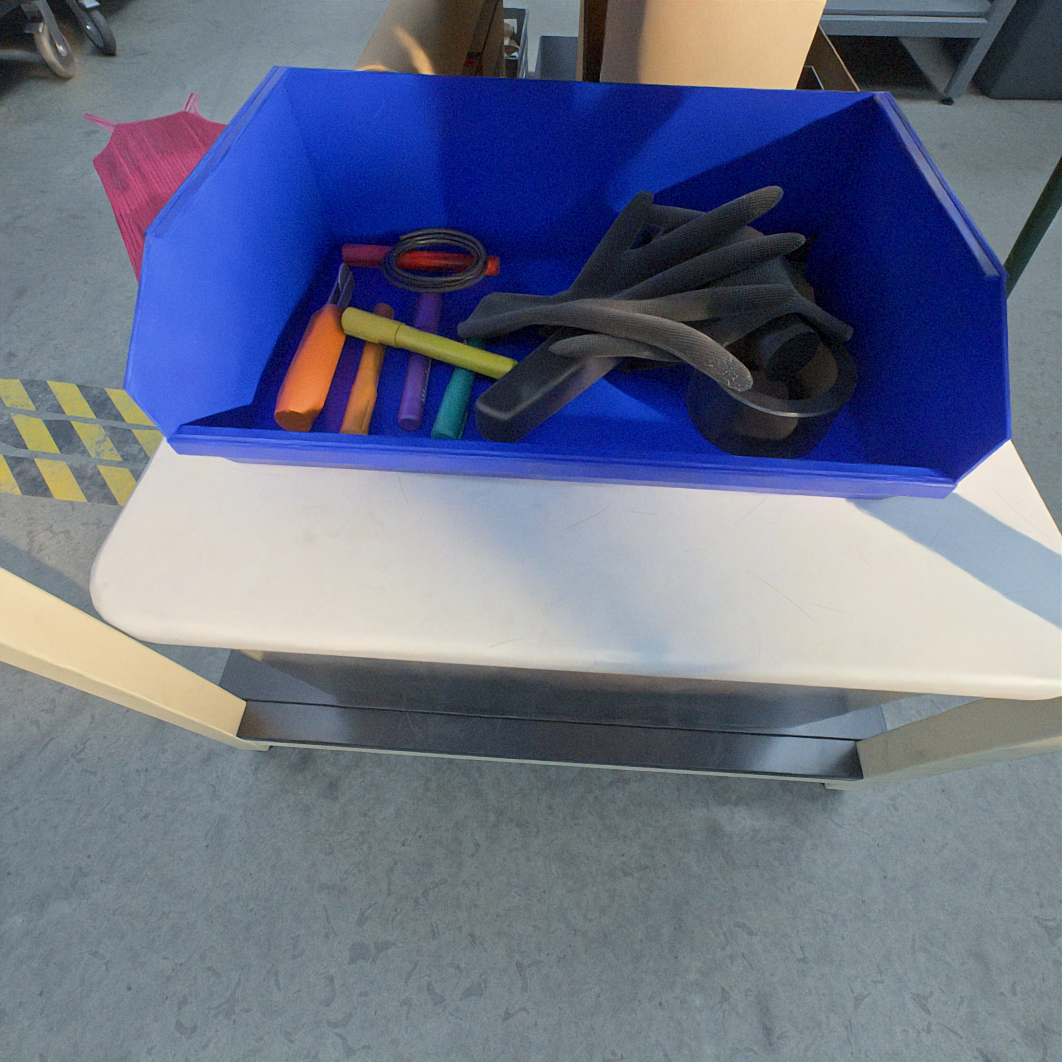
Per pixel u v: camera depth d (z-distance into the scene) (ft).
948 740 1.499
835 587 1.078
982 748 1.386
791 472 0.968
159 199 4.336
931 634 1.029
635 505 1.173
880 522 1.161
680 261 1.259
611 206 1.501
